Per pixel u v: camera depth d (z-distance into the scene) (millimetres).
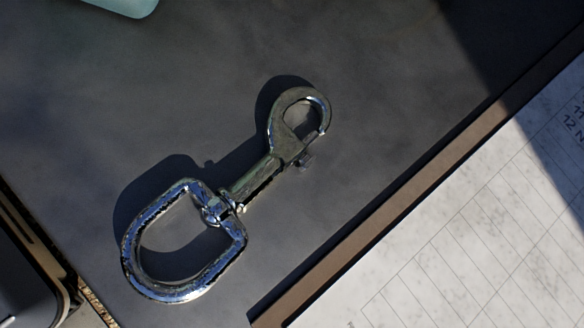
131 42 156
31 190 131
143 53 155
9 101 138
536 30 216
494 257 161
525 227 169
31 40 146
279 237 146
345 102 171
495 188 172
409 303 146
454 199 165
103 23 155
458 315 149
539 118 190
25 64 143
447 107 184
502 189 172
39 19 149
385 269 148
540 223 172
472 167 172
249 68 165
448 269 154
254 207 148
